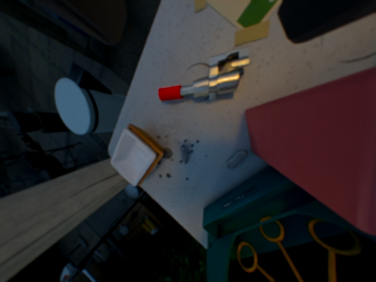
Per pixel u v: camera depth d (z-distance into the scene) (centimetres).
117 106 61.3
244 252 16.6
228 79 11.9
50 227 14.8
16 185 404.2
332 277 8.5
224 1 12.1
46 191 17.1
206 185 20.3
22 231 13.2
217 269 13.7
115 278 74.3
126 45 90.1
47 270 458.9
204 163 19.1
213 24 13.0
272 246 14.4
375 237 7.0
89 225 252.7
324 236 11.5
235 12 12.0
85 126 50.5
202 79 13.1
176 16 14.1
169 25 14.7
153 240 168.5
